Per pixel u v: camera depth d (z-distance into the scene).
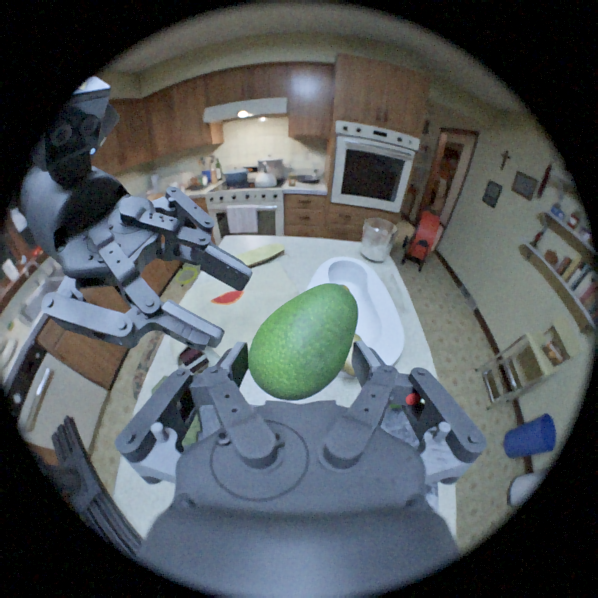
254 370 0.118
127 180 1.406
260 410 0.069
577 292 0.385
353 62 0.637
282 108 1.068
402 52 0.541
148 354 1.349
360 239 1.825
